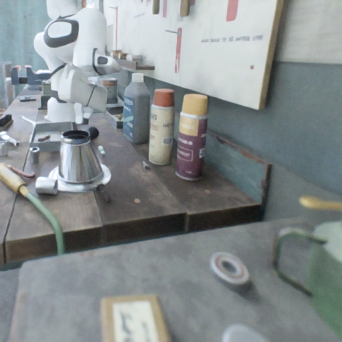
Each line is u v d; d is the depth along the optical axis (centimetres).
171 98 62.8
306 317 25.7
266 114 49.8
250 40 48.3
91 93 61.6
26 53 387.3
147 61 103.2
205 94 69.5
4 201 50.0
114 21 157.2
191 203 50.0
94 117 112.1
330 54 38.6
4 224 43.5
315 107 40.7
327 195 39.9
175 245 33.5
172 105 63.5
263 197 50.1
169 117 63.3
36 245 41.3
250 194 53.1
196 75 67.4
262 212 51.0
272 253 26.9
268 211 50.6
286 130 45.7
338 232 24.9
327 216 40.1
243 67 50.4
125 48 134.9
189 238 35.3
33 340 23.0
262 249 33.4
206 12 61.8
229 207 49.0
